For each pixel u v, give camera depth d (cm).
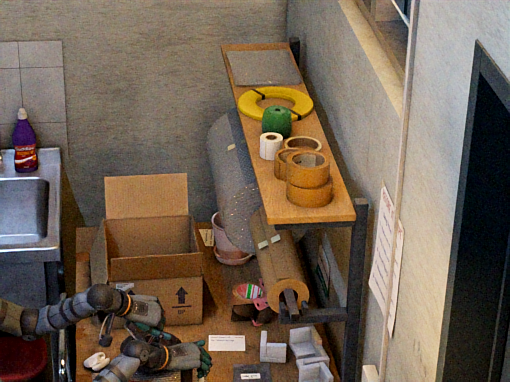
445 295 224.3
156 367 292.8
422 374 245.0
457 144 214.0
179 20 396.7
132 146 416.9
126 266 329.0
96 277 350.4
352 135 303.3
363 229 282.4
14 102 402.8
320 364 322.1
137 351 288.1
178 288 339.5
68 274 438.7
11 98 402.0
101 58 399.9
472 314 222.7
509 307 221.4
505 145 206.1
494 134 204.8
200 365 298.9
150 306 299.0
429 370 239.4
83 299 291.1
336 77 320.6
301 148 296.7
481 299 221.3
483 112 202.5
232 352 335.2
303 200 280.3
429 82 230.4
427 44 230.6
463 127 210.0
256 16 399.2
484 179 208.9
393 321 266.6
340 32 312.7
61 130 409.8
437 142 226.7
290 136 312.9
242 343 338.6
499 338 224.6
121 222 365.5
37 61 396.8
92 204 425.9
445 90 220.0
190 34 399.5
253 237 322.9
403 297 258.0
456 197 216.0
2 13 388.3
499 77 188.7
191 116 414.0
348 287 291.9
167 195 366.0
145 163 420.6
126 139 415.3
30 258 367.5
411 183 247.2
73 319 294.9
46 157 411.4
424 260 239.6
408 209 250.5
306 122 320.2
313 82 355.4
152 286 338.0
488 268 218.1
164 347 295.0
